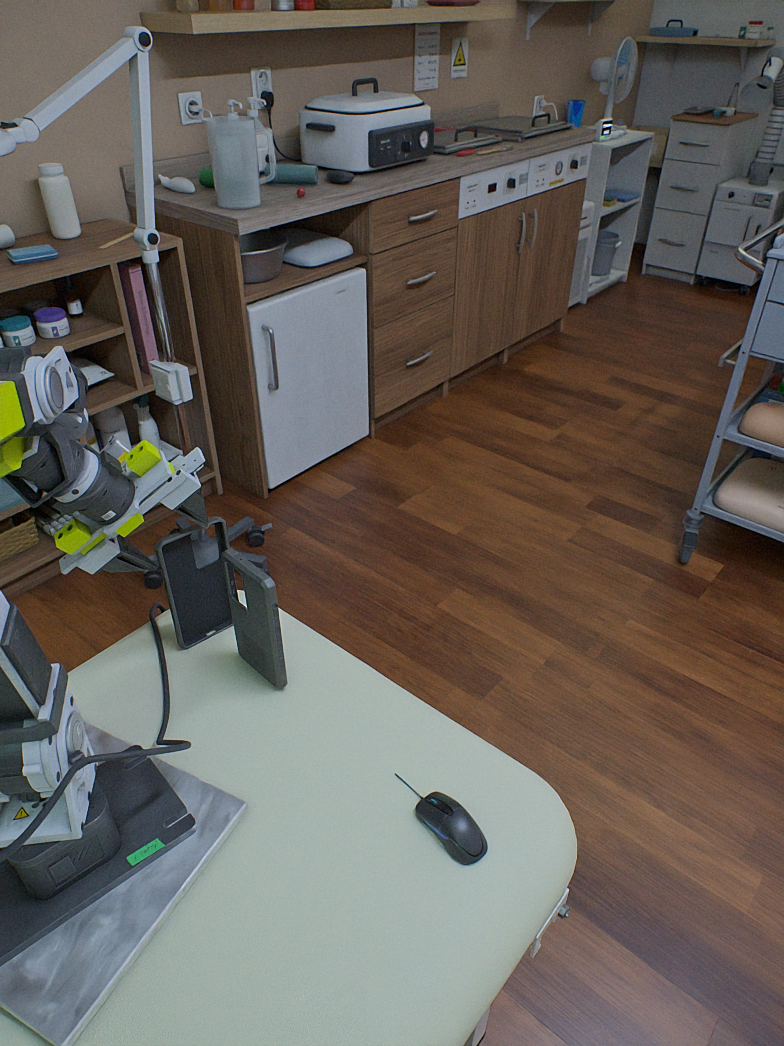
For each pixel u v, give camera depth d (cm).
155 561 198.1
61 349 67.3
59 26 181.4
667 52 397.6
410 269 245.6
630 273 424.2
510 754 159.0
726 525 226.7
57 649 183.6
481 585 203.7
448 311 272.1
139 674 89.4
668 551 216.2
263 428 222.9
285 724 83.4
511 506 234.6
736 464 223.0
